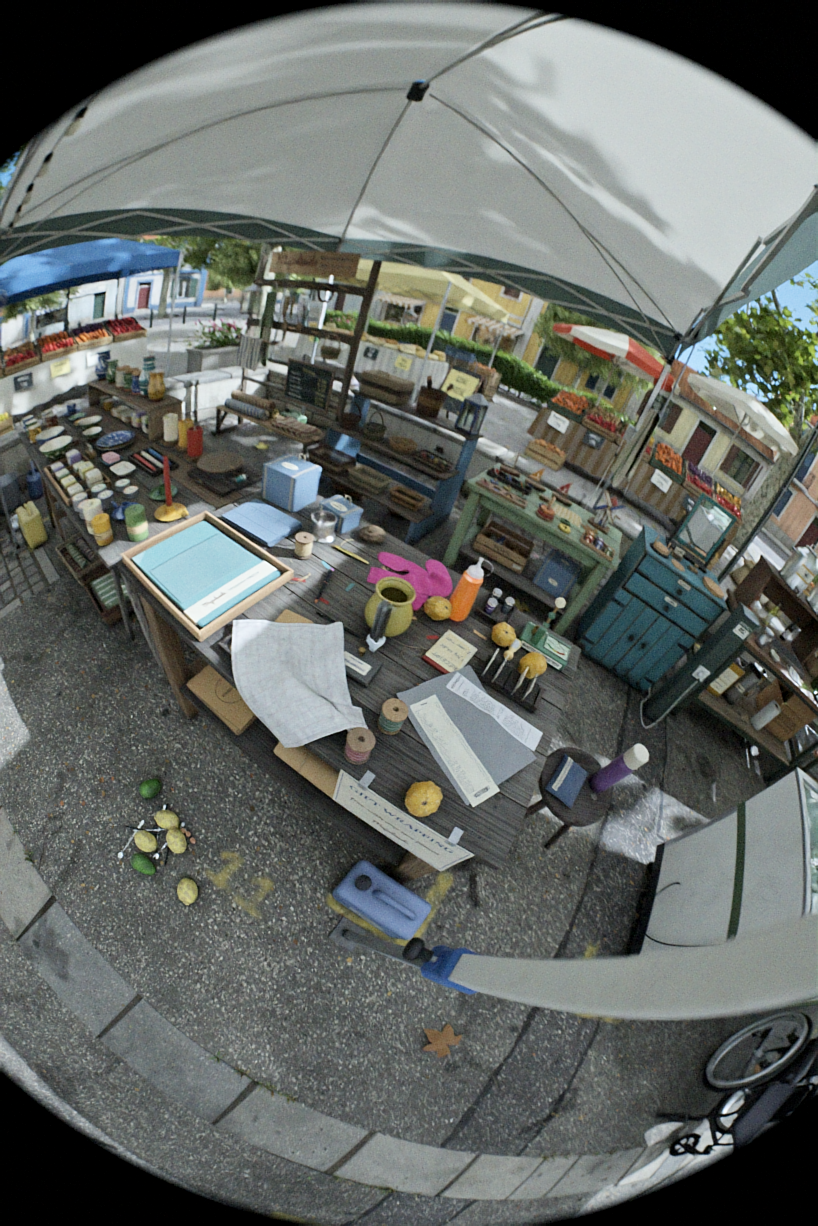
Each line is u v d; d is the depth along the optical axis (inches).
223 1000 26.66
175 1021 21.25
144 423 55.89
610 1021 31.98
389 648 35.77
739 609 61.77
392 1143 13.40
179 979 26.42
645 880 53.00
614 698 85.61
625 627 82.17
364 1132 14.71
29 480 69.68
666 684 79.94
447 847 25.38
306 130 26.00
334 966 35.24
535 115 13.98
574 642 94.60
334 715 26.54
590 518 90.61
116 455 46.81
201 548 36.67
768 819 33.48
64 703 45.78
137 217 34.60
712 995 2.30
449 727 31.22
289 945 35.73
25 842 27.77
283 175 40.92
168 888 35.20
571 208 42.45
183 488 47.23
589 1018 32.75
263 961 32.90
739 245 16.17
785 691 81.23
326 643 33.81
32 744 38.27
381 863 47.98
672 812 65.33
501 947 41.74
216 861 40.72
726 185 8.44
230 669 29.08
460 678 35.16
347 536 46.33
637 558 74.78
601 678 89.37
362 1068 24.11
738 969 2.31
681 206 17.11
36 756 37.50
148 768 45.86
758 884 27.55
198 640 29.89
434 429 132.47
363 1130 15.02
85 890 28.81
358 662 32.65
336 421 107.06
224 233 57.51
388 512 114.37
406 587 35.30
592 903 48.83
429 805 23.85
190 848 40.52
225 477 50.57
